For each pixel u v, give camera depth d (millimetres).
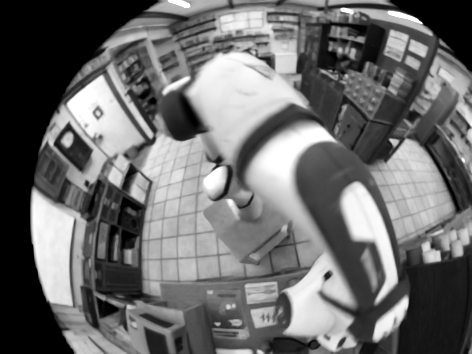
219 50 2506
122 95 935
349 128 1540
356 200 83
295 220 108
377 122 1161
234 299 590
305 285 203
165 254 1453
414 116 2427
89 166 738
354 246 84
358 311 100
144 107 1808
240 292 604
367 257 86
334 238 84
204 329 486
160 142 2265
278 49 2853
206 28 1391
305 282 209
